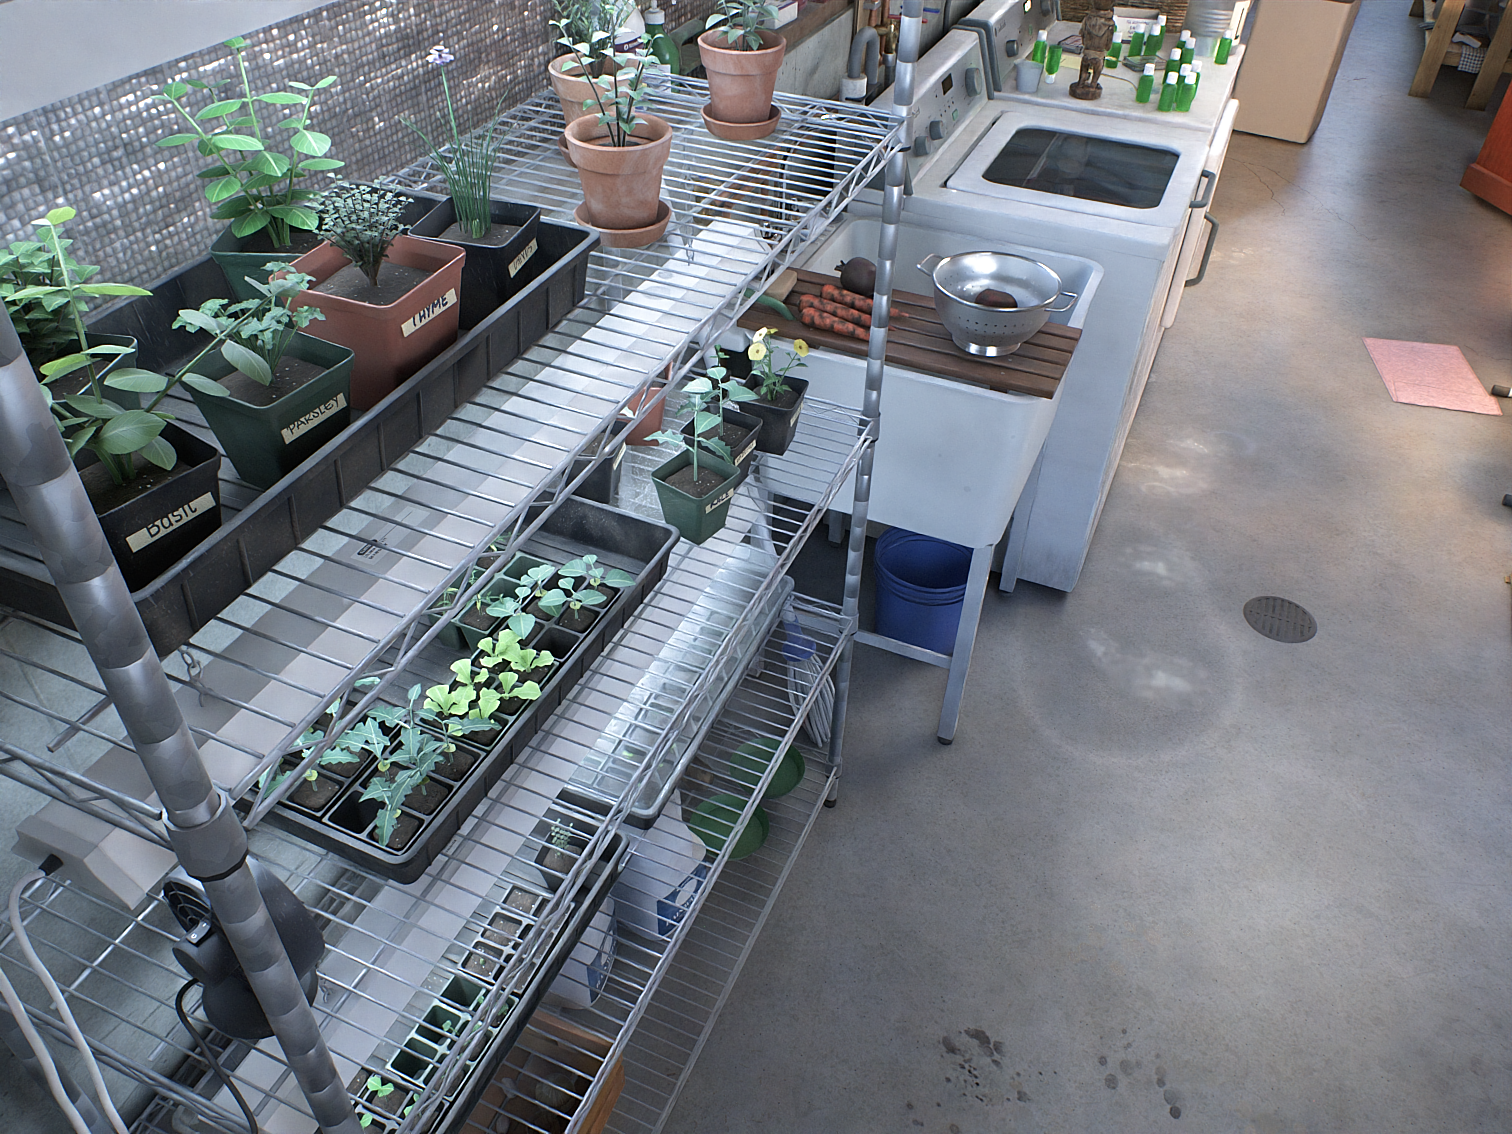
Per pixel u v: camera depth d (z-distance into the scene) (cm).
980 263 200.6
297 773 65.8
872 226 241.3
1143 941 209.4
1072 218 229.9
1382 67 615.6
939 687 257.3
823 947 207.1
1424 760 243.9
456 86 152.6
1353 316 397.1
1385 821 231.4
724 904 213.5
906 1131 182.5
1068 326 203.4
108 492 67.7
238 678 91.7
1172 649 268.3
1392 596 284.4
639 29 176.5
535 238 98.1
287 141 128.5
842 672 206.4
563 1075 170.2
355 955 122.0
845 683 208.3
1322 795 236.1
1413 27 676.5
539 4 164.2
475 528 111.0
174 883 94.8
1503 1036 196.9
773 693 254.8
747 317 203.4
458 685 119.8
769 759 222.4
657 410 159.5
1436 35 560.8
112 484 68.5
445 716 116.3
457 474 113.4
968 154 259.0
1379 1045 195.2
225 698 66.0
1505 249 441.8
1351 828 229.9
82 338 66.2
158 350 92.3
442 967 101.7
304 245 93.7
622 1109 184.2
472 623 127.0
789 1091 187.0
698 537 146.5
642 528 141.9
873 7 251.2
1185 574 289.2
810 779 219.3
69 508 46.7
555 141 175.0
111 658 51.5
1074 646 268.4
